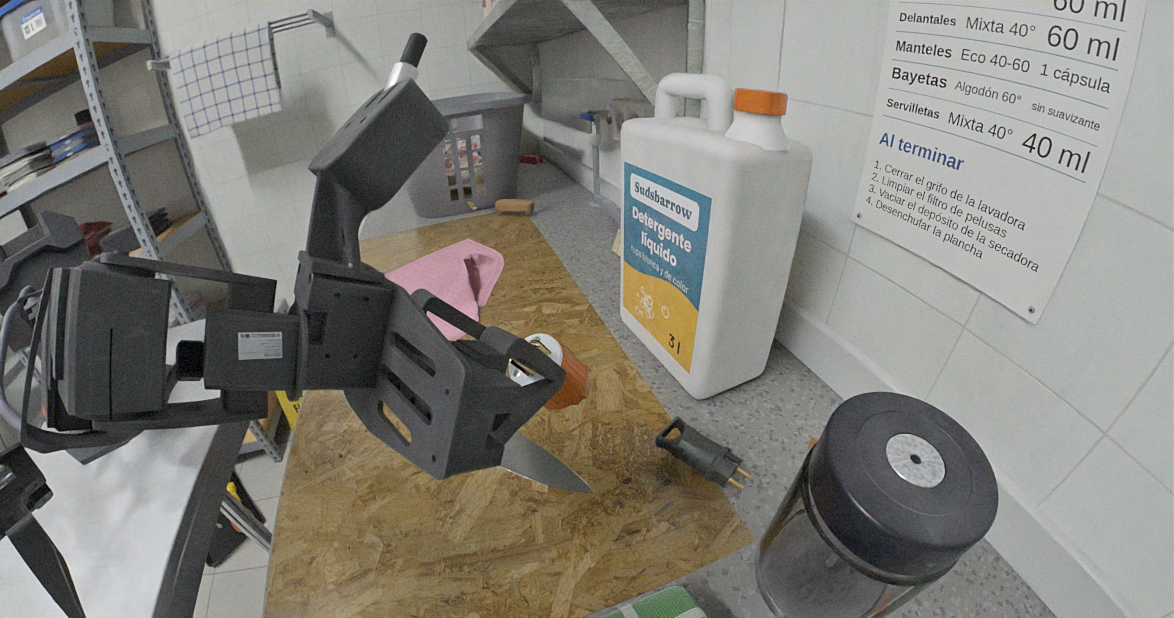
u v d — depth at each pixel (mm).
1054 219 190
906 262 332
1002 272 239
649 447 387
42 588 152
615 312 588
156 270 90
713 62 514
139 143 734
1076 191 169
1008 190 219
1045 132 178
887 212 335
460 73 1269
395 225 941
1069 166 169
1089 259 172
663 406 434
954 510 152
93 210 877
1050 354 212
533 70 1332
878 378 373
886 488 170
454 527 315
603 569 287
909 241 319
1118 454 159
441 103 1214
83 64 473
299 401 1467
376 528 308
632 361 498
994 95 205
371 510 323
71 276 65
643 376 475
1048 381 215
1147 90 103
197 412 106
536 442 395
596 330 550
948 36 220
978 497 155
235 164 1096
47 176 536
